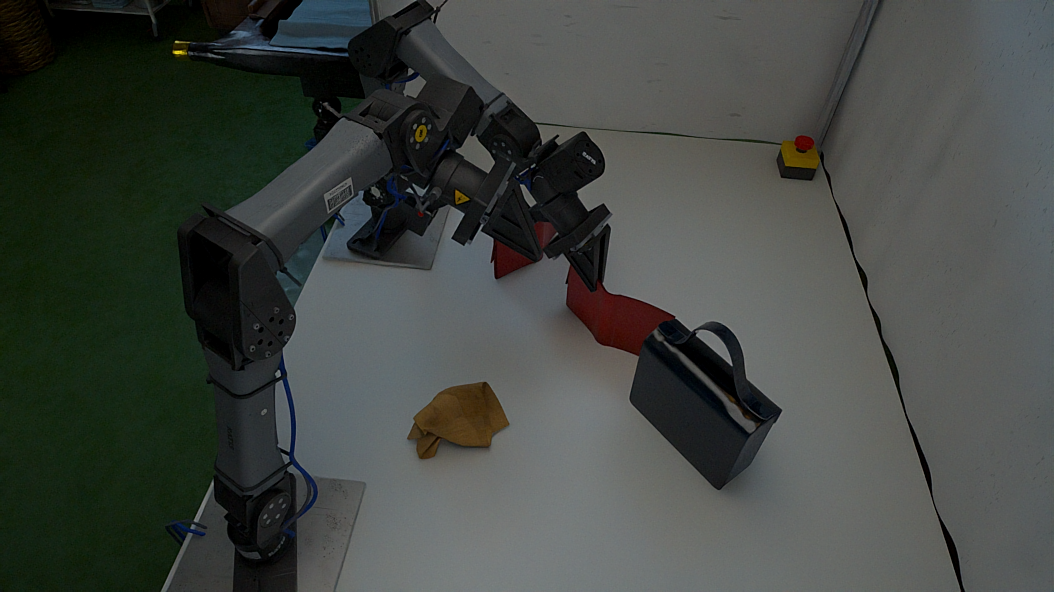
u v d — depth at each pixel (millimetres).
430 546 853
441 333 1101
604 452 954
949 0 1000
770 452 958
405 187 1181
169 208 2624
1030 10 799
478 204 727
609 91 1465
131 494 1785
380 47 925
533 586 821
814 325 1131
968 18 941
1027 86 802
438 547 852
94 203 2638
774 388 1037
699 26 1341
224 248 560
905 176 1091
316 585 806
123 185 2721
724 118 1482
